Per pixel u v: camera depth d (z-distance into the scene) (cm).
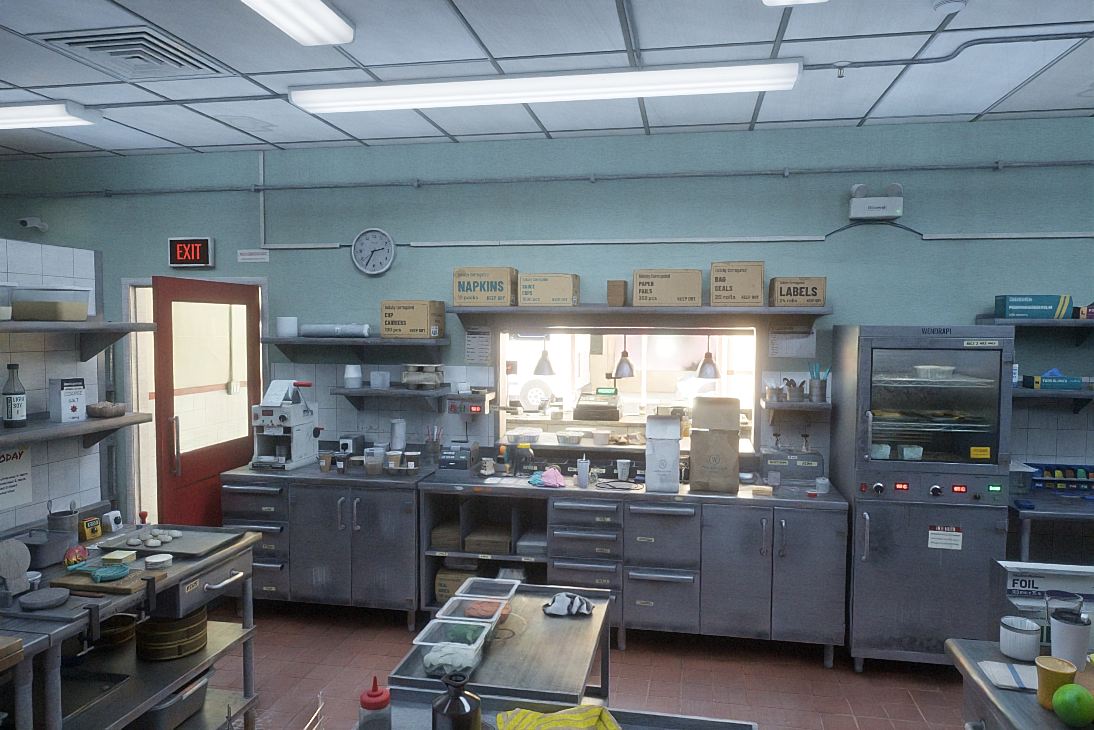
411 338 452.5
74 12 276.3
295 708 339.9
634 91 342.4
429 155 473.4
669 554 388.1
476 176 468.5
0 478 275.2
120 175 514.9
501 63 327.3
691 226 445.8
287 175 492.0
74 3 268.5
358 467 453.1
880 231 426.5
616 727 167.8
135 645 291.7
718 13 273.7
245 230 499.6
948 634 360.7
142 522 311.9
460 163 470.0
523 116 410.1
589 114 405.5
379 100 358.5
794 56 316.7
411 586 415.6
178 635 279.9
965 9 269.5
